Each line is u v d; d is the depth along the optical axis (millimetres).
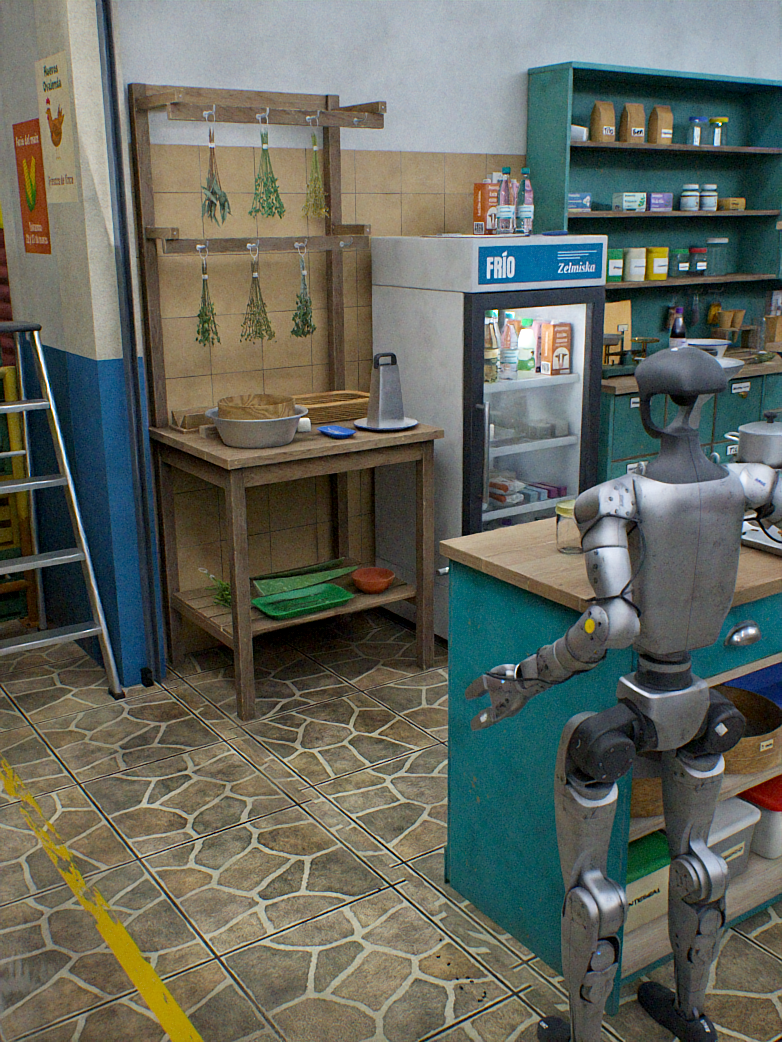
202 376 3726
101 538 3603
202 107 3166
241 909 2481
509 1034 2095
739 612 2074
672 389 1639
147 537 3560
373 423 3536
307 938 2379
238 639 3325
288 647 3986
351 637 4075
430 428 3559
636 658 1933
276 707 3500
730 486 1705
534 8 4156
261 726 3370
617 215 4305
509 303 3587
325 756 3180
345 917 2449
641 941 2208
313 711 3469
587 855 1879
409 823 2825
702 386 1629
